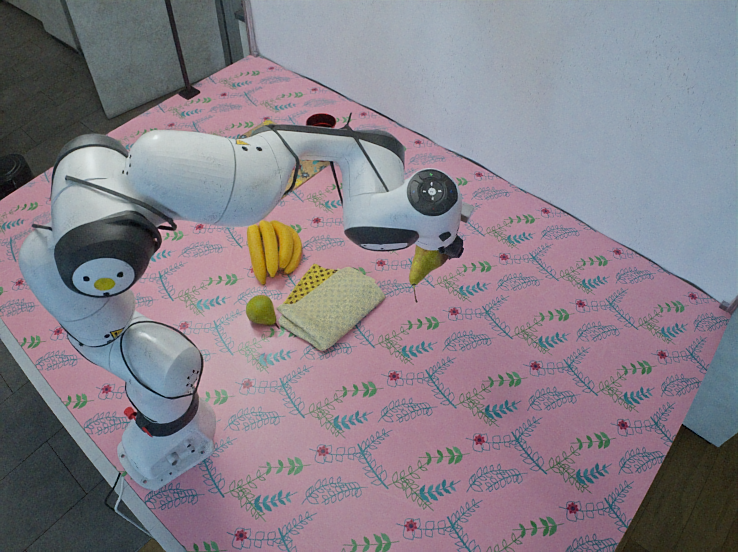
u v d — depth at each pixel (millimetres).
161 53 3190
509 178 1627
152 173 576
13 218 1536
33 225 643
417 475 1090
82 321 699
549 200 1578
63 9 3422
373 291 1345
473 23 1376
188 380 842
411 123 1771
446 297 1368
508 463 1105
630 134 1269
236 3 3359
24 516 1785
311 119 1619
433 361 1255
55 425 2014
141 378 821
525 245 1478
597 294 1377
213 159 608
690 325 1317
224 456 1109
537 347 1279
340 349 1273
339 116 1834
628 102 1224
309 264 1430
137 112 3293
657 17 1054
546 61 1301
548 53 1283
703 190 1220
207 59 3433
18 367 2168
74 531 1766
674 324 1319
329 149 764
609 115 1282
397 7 1513
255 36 2039
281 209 1555
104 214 568
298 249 1417
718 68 1027
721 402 1734
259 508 1044
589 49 1207
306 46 1884
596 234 1508
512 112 1474
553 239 1494
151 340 832
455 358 1260
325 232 1501
